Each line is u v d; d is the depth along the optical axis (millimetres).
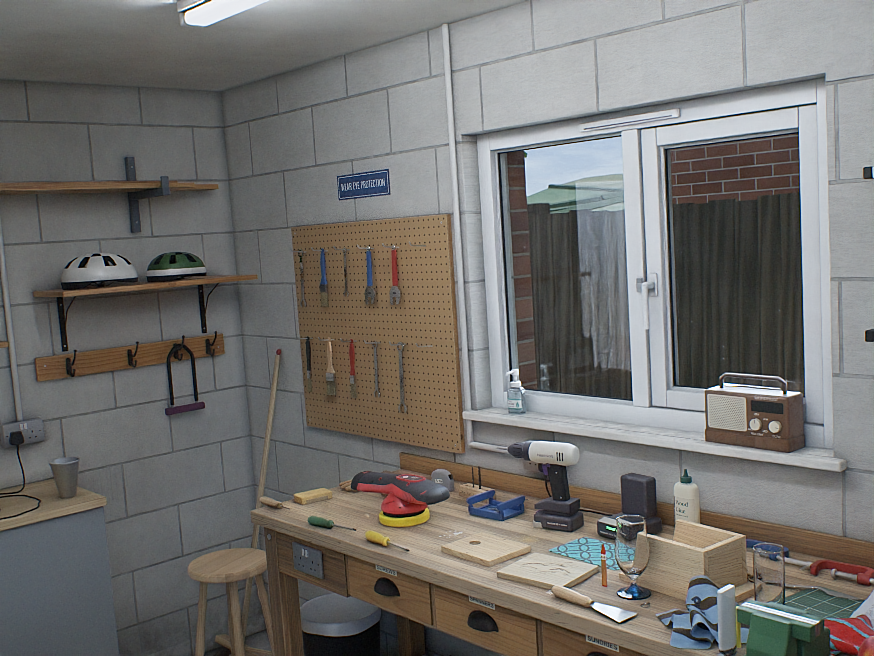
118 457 3852
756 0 2293
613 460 2776
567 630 2151
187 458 4059
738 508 2492
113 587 3855
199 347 4058
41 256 3618
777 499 2407
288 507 3066
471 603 2379
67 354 3679
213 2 2427
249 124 3973
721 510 2530
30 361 3604
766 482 2424
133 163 3821
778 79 2276
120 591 3876
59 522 3255
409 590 2556
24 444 3562
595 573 2317
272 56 3397
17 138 3544
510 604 2225
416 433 3382
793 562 2270
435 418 3298
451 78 3071
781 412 2352
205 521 4126
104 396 3804
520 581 2286
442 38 3086
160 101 3921
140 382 3905
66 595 3279
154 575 3974
